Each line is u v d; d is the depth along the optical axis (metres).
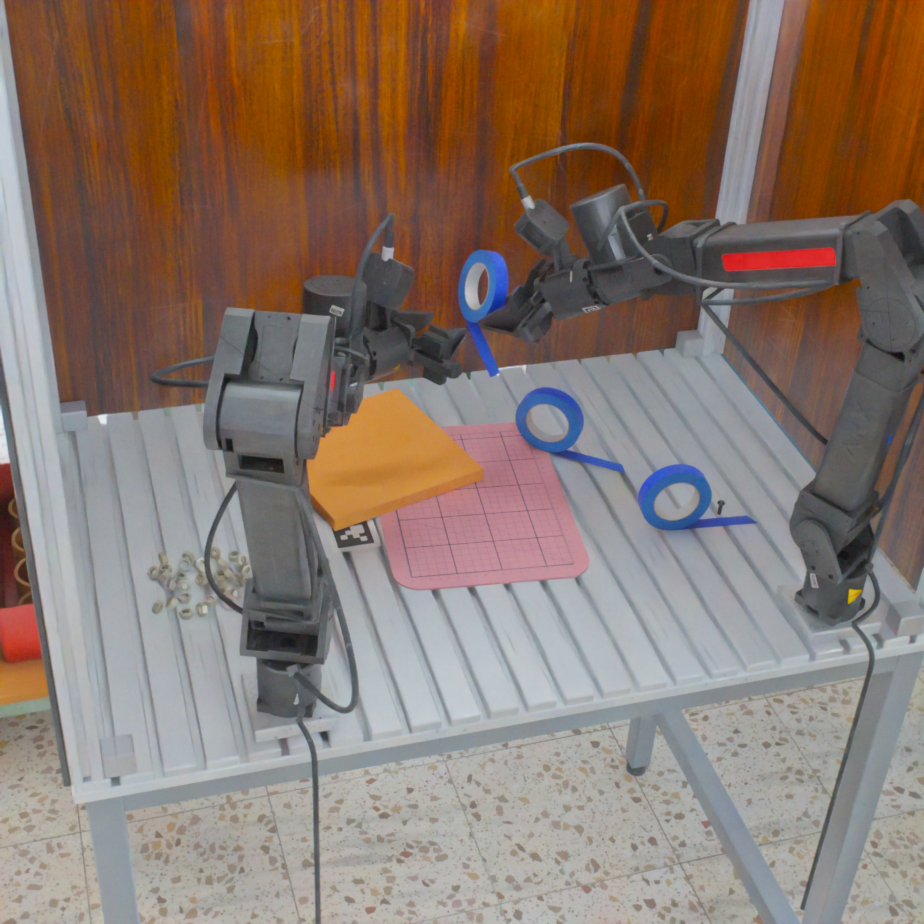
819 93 1.660
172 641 1.486
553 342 1.938
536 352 1.939
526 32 1.674
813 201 1.704
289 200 1.714
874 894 2.270
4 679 2.336
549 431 1.822
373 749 1.408
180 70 1.589
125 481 1.702
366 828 2.335
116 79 1.575
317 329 1.162
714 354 1.989
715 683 1.493
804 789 2.440
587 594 1.583
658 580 1.596
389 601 1.550
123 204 1.660
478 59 1.677
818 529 1.464
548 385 1.908
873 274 1.298
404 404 1.824
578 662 1.486
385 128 1.695
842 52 1.602
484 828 2.345
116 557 1.590
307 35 1.606
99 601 1.531
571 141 1.772
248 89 1.622
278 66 1.617
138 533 1.626
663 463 1.776
